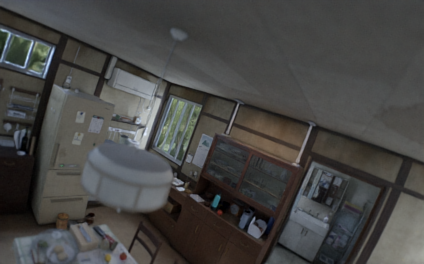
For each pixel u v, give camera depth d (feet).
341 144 7.845
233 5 2.153
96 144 8.565
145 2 2.806
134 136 12.803
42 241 4.020
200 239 9.005
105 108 8.375
